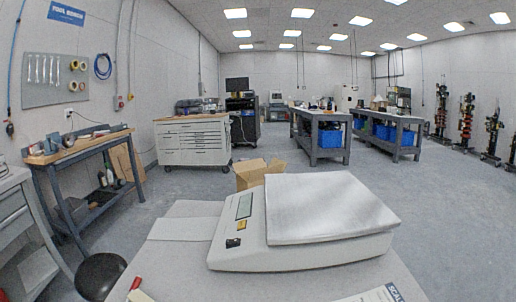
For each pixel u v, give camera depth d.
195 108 4.051
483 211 1.004
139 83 2.669
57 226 0.878
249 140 4.162
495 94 1.863
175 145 2.769
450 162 2.640
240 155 3.815
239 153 3.955
